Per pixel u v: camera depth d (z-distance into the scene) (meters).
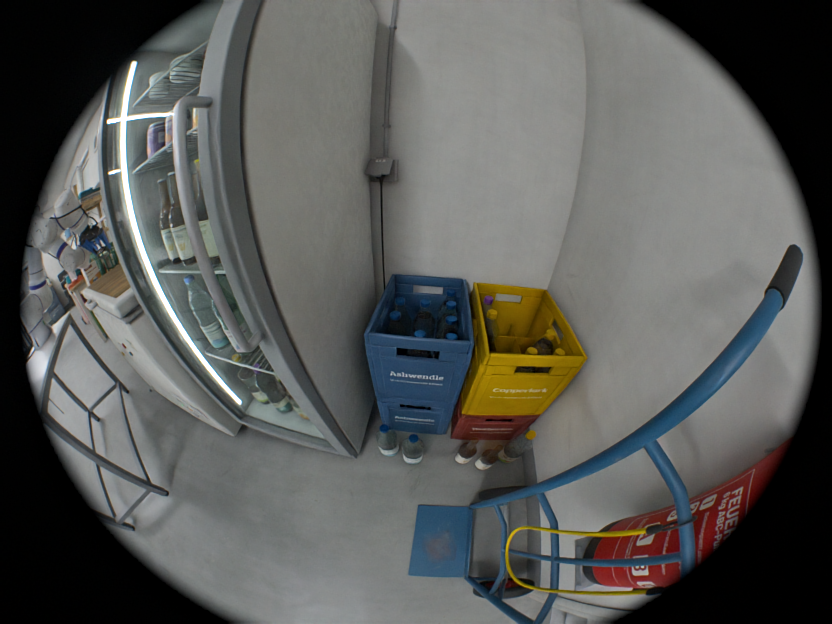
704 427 0.146
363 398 0.858
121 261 0.258
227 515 0.424
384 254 0.881
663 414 0.120
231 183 0.186
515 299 0.945
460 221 0.775
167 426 0.667
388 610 0.209
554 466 0.559
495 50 0.367
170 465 0.493
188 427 0.720
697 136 0.128
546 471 0.591
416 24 0.316
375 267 0.919
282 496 0.591
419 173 0.685
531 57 0.360
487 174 0.662
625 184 0.389
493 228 0.776
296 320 0.385
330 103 0.317
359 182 0.584
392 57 0.417
